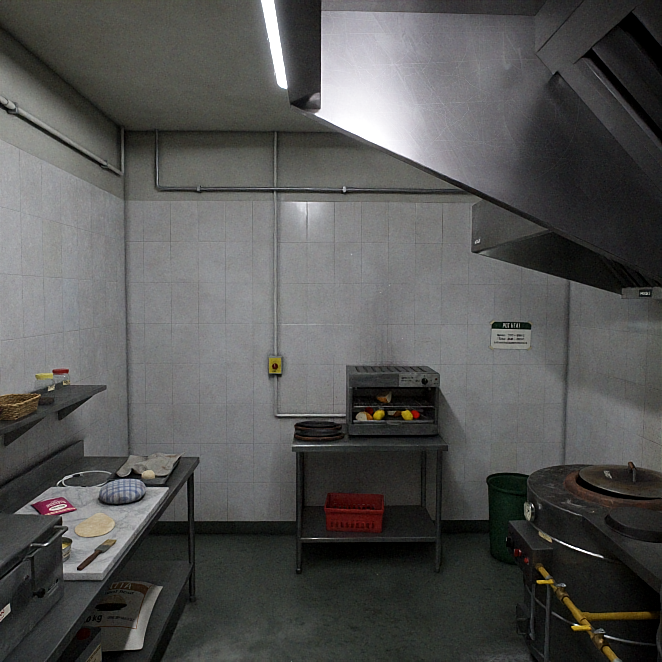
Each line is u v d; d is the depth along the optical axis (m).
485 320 3.983
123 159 3.731
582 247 2.912
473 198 3.928
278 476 4.015
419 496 4.049
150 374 3.948
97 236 3.395
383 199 3.913
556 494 2.449
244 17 2.265
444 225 3.935
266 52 2.596
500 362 4.004
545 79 0.817
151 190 3.871
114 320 3.687
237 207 3.892
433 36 0.809
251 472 4.008
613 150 0.826
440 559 3.652
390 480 4.037
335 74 0.809
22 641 1.428
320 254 3.926
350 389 3.530
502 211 2.402
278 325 3.949
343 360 3.975
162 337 3.935
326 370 3.977
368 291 3.950
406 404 3.928
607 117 0.802
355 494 3.799
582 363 3.781
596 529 2.090
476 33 0.811
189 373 3.955
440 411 4.015
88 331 3.269
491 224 2.557
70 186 3.017
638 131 0.761
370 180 3.903
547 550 2.335
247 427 3.988
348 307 3.953
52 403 2.473
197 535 4.003
